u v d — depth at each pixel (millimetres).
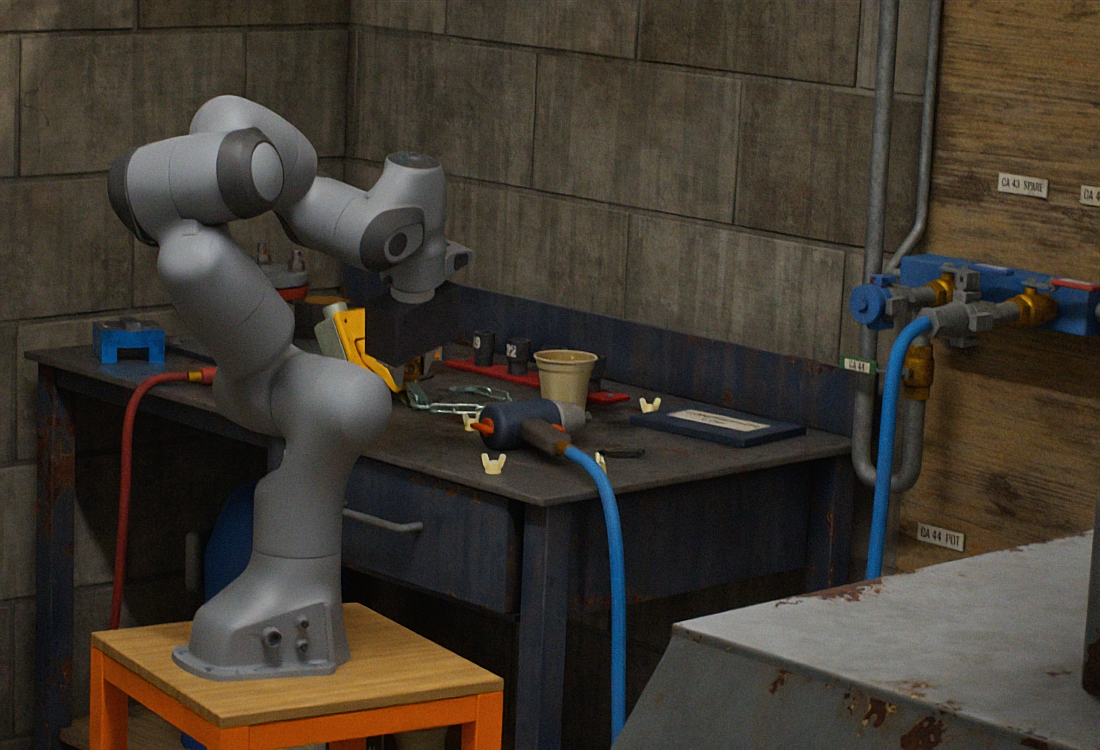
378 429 3592
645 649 4731
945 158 4159
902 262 4092
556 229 4783
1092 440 4021
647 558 4070
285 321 3541
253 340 3511
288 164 3585
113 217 4835
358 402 3564
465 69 4905
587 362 4340
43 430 4698
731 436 4204
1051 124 4020
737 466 4084
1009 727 1058
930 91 4144
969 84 4116
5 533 4790
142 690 3657
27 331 4754
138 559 4985
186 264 3439
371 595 5216
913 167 4231
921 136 4162
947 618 1200
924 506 4248
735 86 4468
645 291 4649
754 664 1143
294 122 5062
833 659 1134
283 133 3577
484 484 3912
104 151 4800
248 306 3484
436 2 4943
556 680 3920
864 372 4141
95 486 4899
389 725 3588
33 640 4863
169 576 5042
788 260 4423
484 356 4669
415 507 4037
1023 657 1148
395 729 3594
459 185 4944
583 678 4838
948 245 4170
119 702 3780
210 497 5070
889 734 1088
